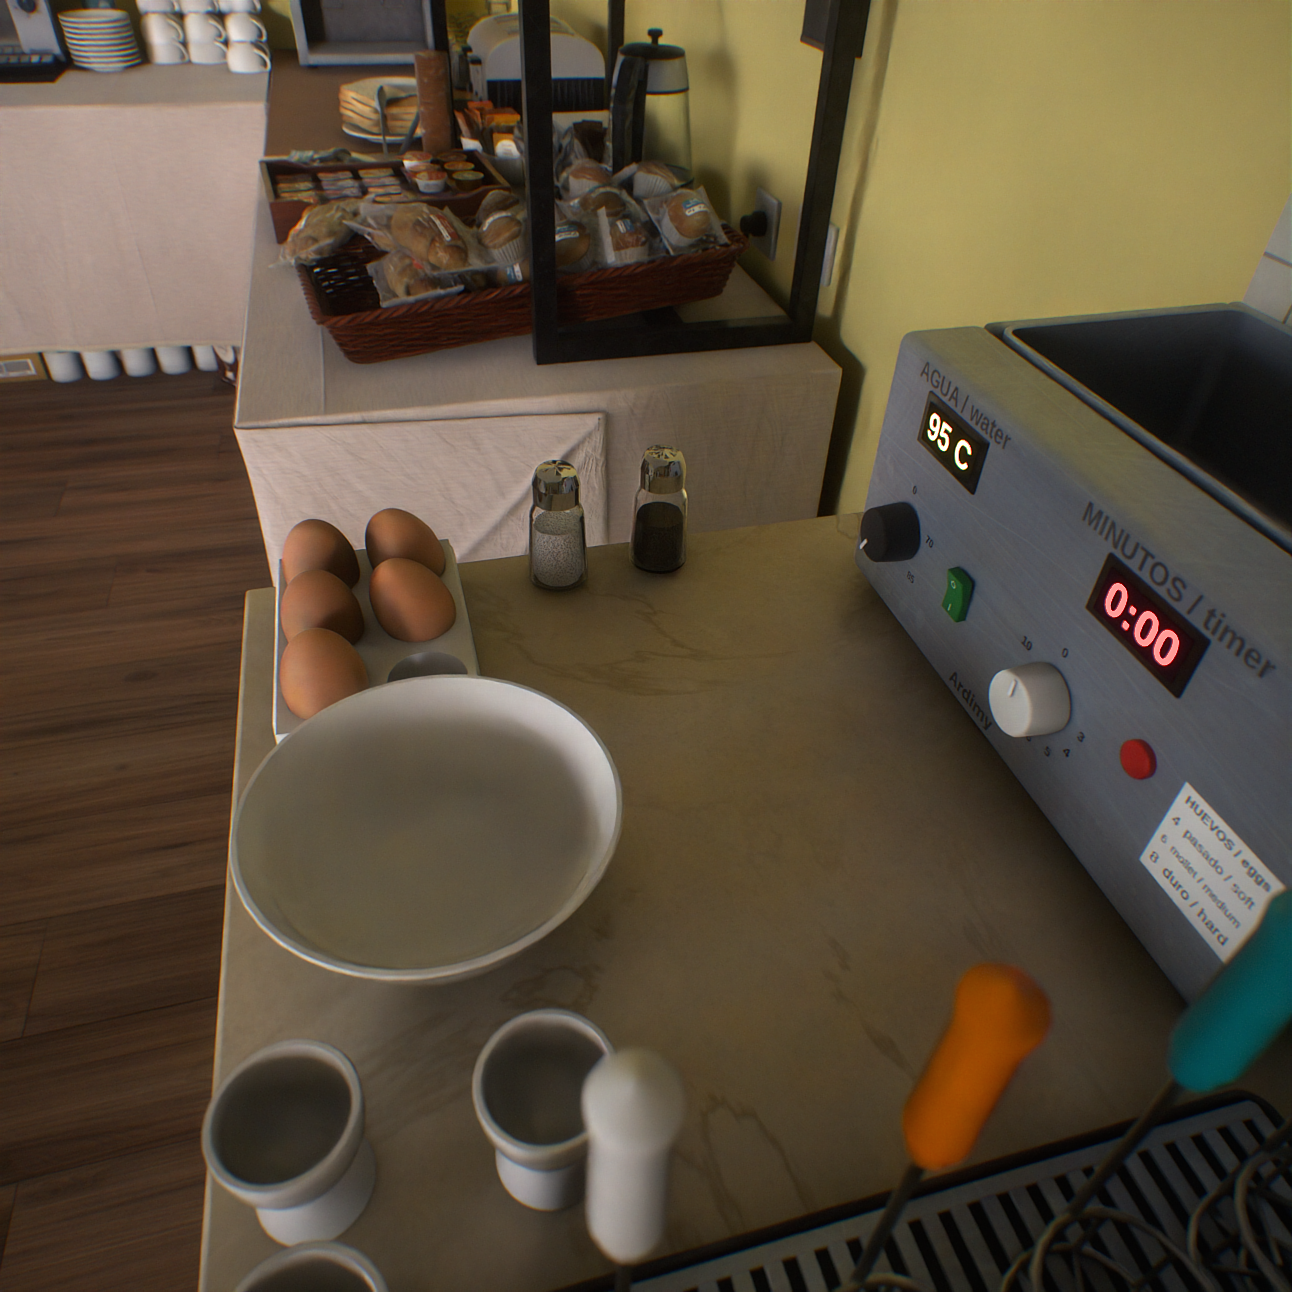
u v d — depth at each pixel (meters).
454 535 1.208
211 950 1.392
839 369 1.208
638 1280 0.315
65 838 1.537
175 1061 1.267
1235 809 0.356
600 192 1.230
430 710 0.456
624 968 0.418
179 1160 1.175
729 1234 0.340
